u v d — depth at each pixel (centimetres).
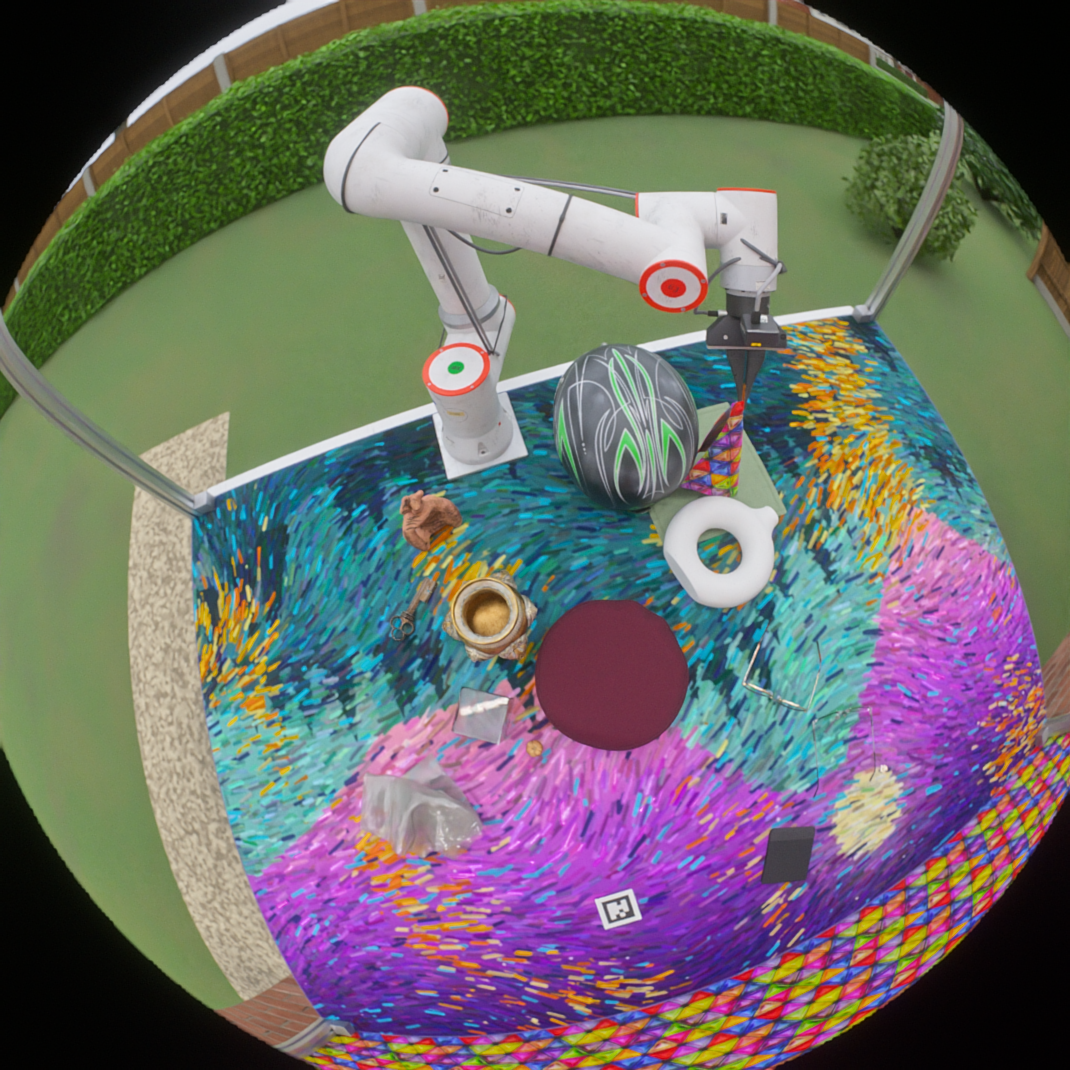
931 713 70.8
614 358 70.8
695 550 81.3
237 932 117.8
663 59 242.4
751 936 59.5
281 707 79.4
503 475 93.9
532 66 237.6
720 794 70.5
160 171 198.7
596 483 75.1
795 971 48.8
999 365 194.5
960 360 195.0
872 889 59.1
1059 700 90.2
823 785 69.0
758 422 95.3
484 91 258.2
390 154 40.4
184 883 124.5
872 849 62.7
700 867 66.0
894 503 87.0
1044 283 218.6
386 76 221.9
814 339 103.5
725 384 99.2
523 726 77.0
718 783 71.3
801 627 79.7
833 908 59.1
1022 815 42.1
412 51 204.1
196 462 196.5
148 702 155.1
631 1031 47.9
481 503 92.0
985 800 60.6
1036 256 203.6
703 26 203.3
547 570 86.5
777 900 61.8
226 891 125.6
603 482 74.0
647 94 278.2
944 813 62.2
